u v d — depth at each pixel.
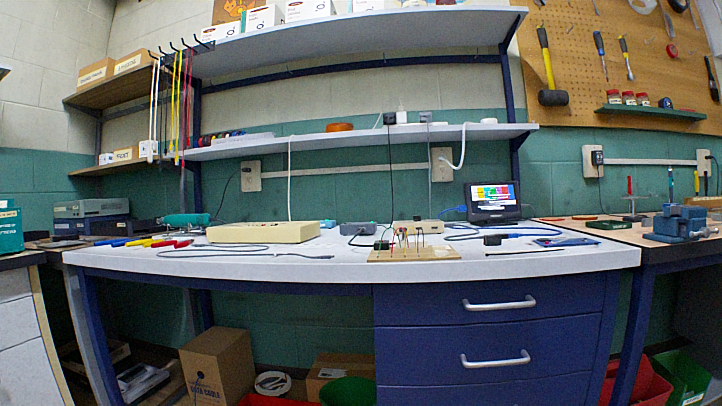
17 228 0.543
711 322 0.659
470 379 0.497
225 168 1.222
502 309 0.484
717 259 0.406
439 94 1.082
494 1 1.024
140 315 1.347
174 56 0.951
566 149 1.015
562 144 1.016
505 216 0.894
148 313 1.336
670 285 0.948
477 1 1.035
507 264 0.452
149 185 1.295
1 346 0.420
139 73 1.021
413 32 0.955
